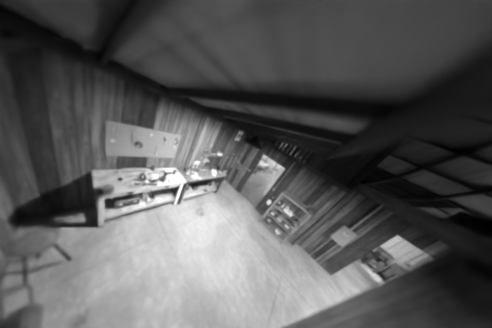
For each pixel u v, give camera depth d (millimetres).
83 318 1224
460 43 309
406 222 2610
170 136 2443
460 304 595
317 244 3685
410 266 4377
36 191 1558
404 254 4466
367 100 614
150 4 361
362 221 3014
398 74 461
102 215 1862
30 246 1121
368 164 2799
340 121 1103
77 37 1152
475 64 310
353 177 2970
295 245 3929
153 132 2167
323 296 2785
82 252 1623
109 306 1366
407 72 440
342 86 642
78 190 1890
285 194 3582
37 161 1418
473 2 240
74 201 1938
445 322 595
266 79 837
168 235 2374
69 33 1115
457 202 2838
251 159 4712
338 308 1110
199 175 3270
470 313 554
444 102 331
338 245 3367
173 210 2920
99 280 1492
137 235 2119
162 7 359
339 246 3354
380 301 887
